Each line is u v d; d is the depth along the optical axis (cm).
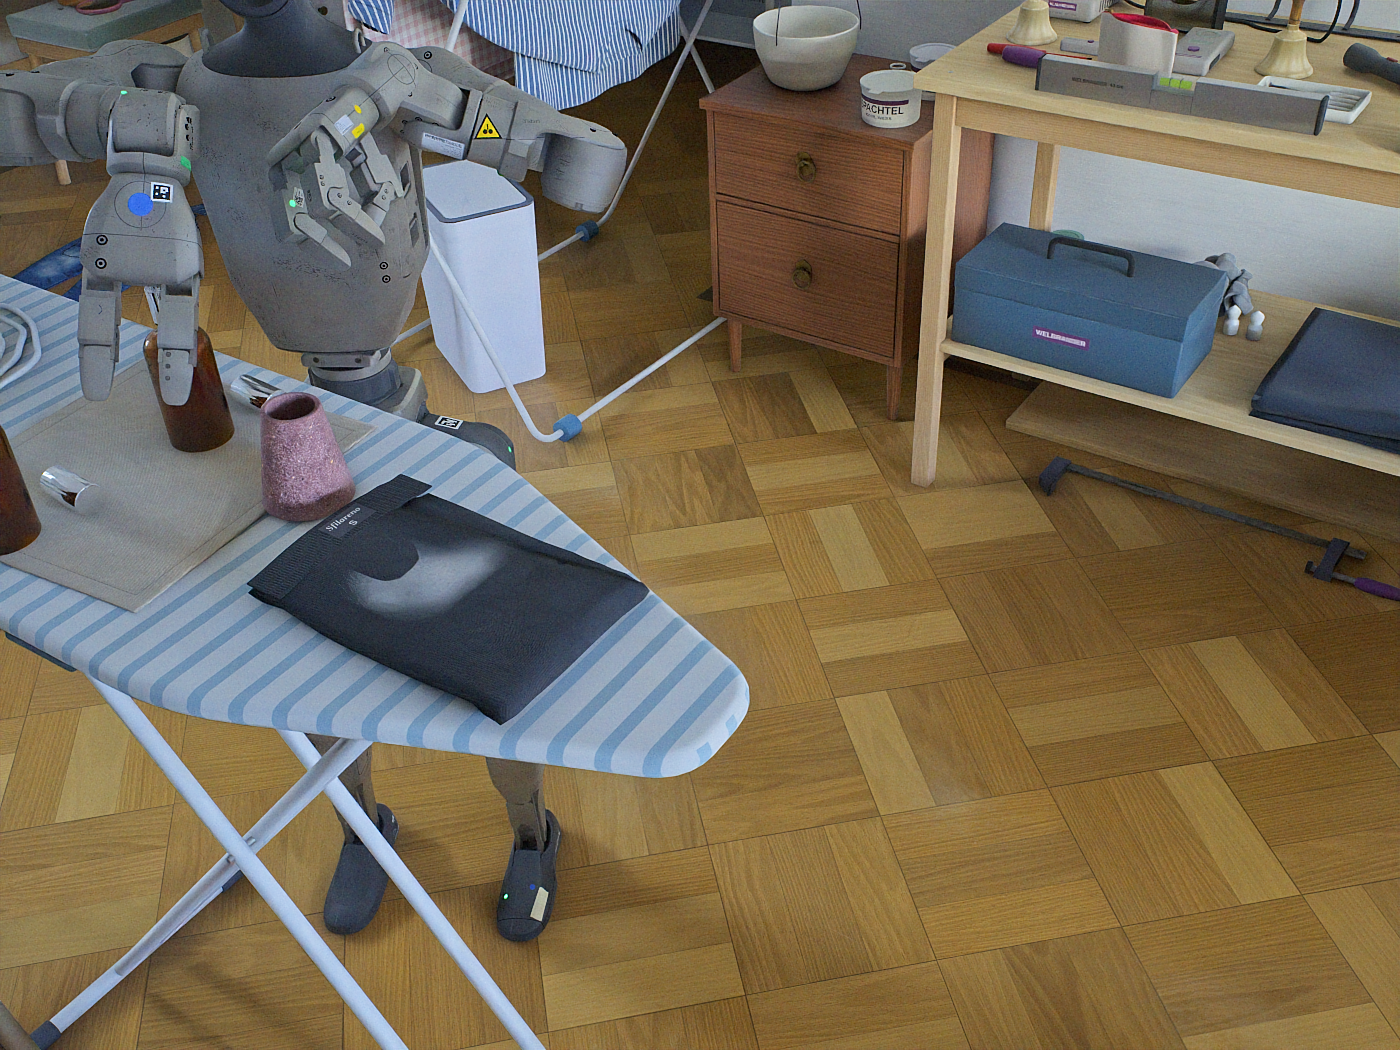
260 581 104.2
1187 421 282.2
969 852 199.2
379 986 185.2
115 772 218.2
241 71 132.4
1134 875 195.0
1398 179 195.9
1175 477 269.9
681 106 438.6
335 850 203.9
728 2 431.1
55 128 115.6
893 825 203.6
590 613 98.8
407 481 113.8
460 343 299.3
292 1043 179.0
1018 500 266.1
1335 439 223.7
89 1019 183.1
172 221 110.3
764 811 206.6
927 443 264.6
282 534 112.2
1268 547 251.9
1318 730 215.7
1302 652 229.7
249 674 99.1
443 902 195.7
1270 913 189.3
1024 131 222.9
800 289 283.0
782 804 207.6
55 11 380.7
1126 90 210.2
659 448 285.0
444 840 204.6
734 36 416.5
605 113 436.2
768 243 281.7
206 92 133.1
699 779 212.2
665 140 416.8
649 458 282.2
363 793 192.5
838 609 242.6
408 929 192.3
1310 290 264.4
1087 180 278.0
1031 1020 177.6
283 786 214.4
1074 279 238.0
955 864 197.6
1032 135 222.5
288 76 131.9
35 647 108.4
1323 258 260.1
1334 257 258.9
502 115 122.6
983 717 220.4
